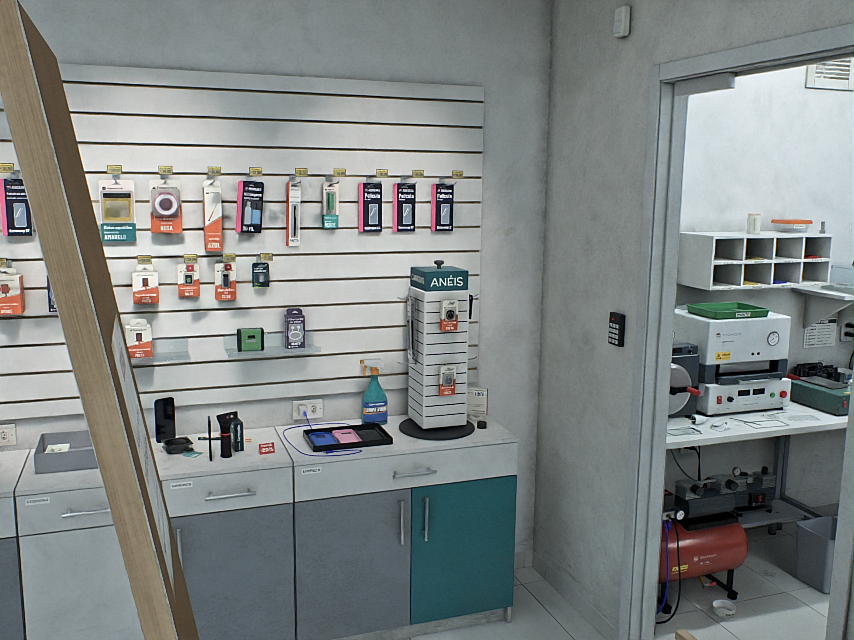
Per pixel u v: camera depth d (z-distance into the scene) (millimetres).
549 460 3471
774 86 3708
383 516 2919
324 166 3043
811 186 3875
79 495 2545
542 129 3345
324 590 2886
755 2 2210
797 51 2065
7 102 481
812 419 3272
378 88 3065
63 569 2565
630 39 2770
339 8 2986
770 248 3571
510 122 3291
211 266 2961
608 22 2892
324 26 2978
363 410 3162
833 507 4272
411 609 3020
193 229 2931
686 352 3223
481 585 3108
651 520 2873
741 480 3752
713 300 3786
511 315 3435
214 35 2854
